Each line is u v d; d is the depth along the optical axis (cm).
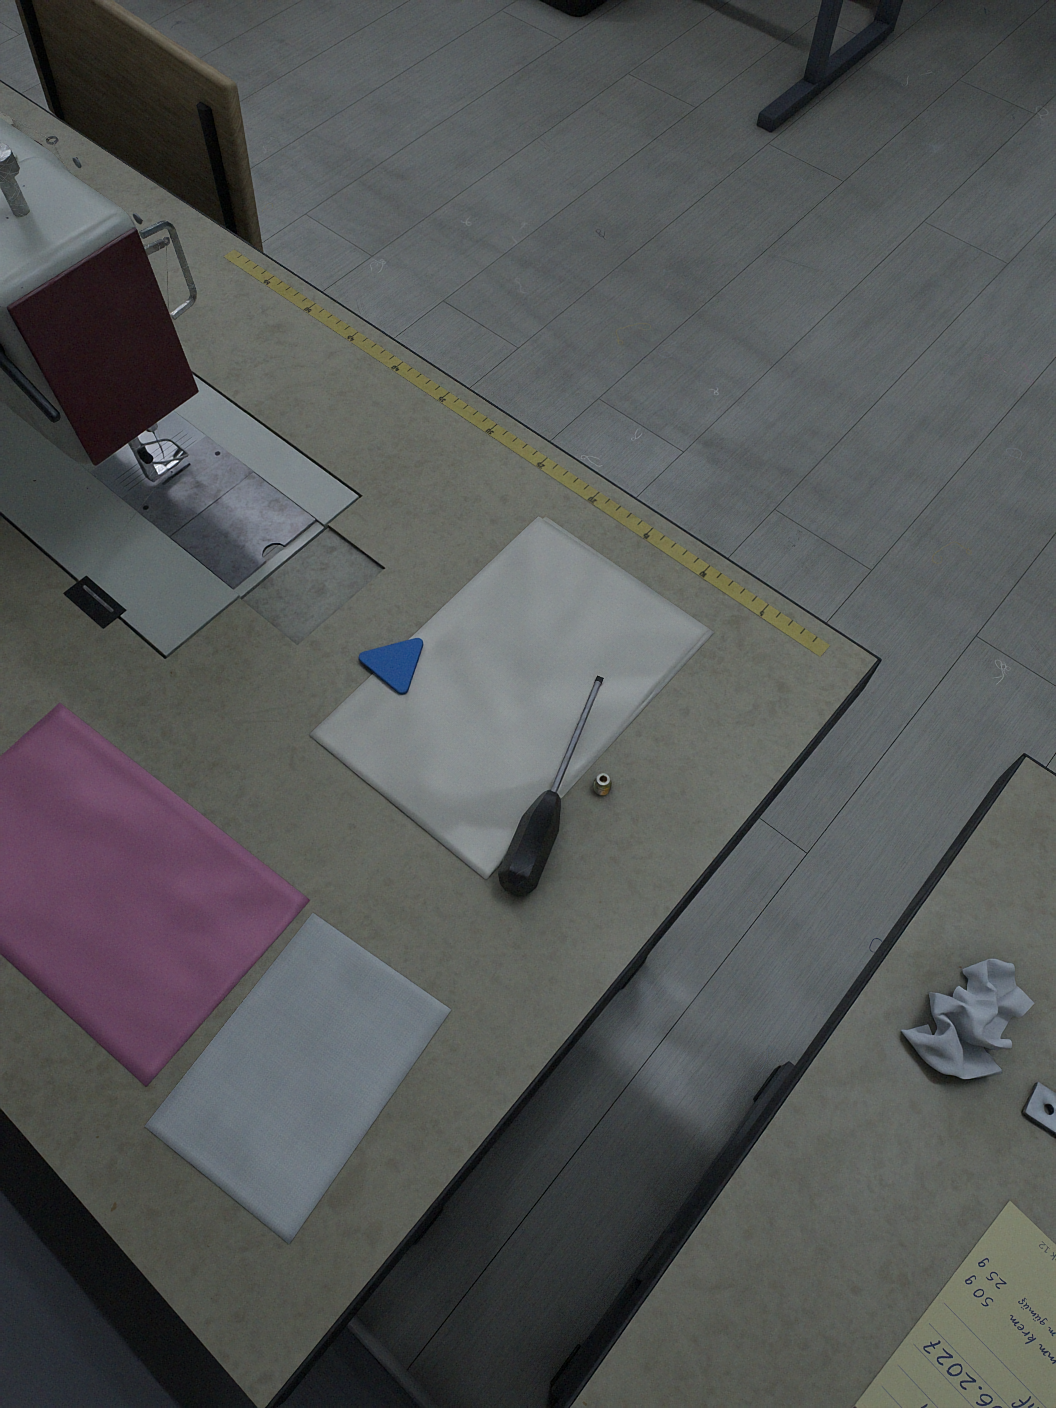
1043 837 62.0
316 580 70.8
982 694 153.6
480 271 196.5
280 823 62.0
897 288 195.2
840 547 166.2
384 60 228.8
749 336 188.8
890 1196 52.6
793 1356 49.3
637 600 69.8
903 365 185.6
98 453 62.3
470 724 65.2
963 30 236.2
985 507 170.4
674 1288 50.6
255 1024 56.4
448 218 203.7
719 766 64.0
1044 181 210.6
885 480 172.9
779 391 182.4
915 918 59.5
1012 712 152.2
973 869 61.0
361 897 59.9
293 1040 56.0
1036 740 150.0
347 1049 55.8
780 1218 52.1
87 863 60.7
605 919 59.4
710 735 65.0
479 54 230.2
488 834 61.7
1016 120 220.3
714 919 137.0
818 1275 50.9
